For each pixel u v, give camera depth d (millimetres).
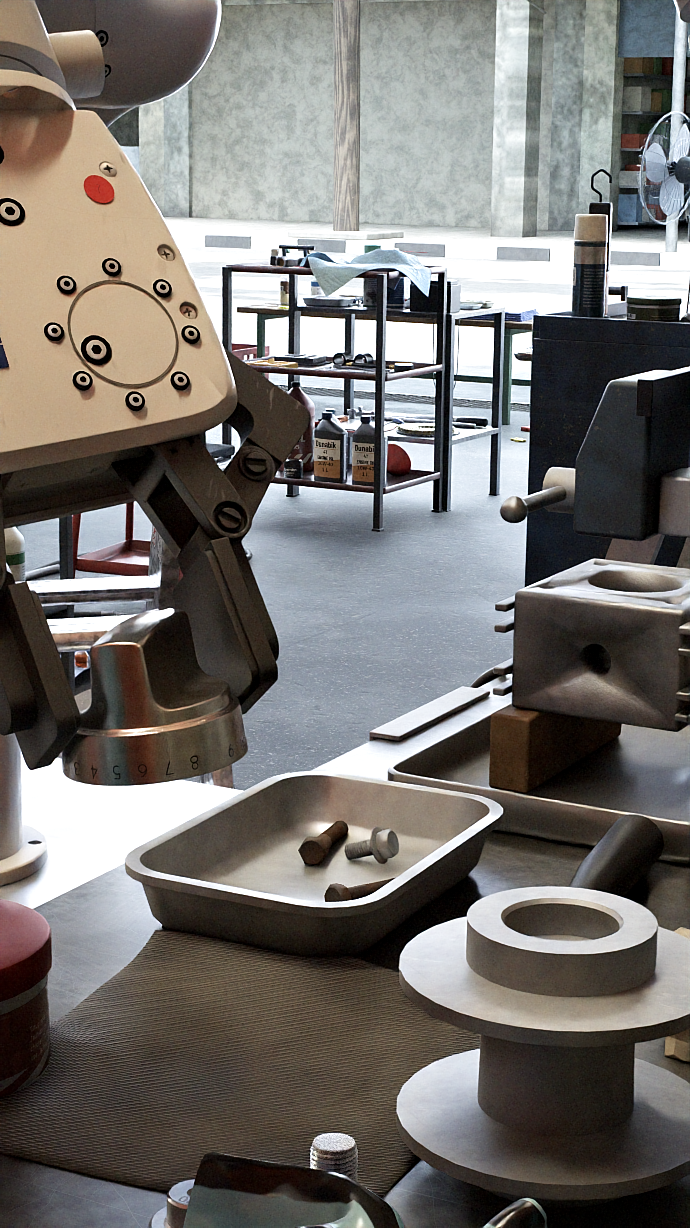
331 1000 834
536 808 1024
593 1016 649
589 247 4076
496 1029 646
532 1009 653
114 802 1474
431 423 7433
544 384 4120
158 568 3390
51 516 584
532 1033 642
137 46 1078
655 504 1558
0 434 540
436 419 7136
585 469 1559
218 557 554
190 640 561
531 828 1028
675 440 1579
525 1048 674
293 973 858
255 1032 803
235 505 567
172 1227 629
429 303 7152
